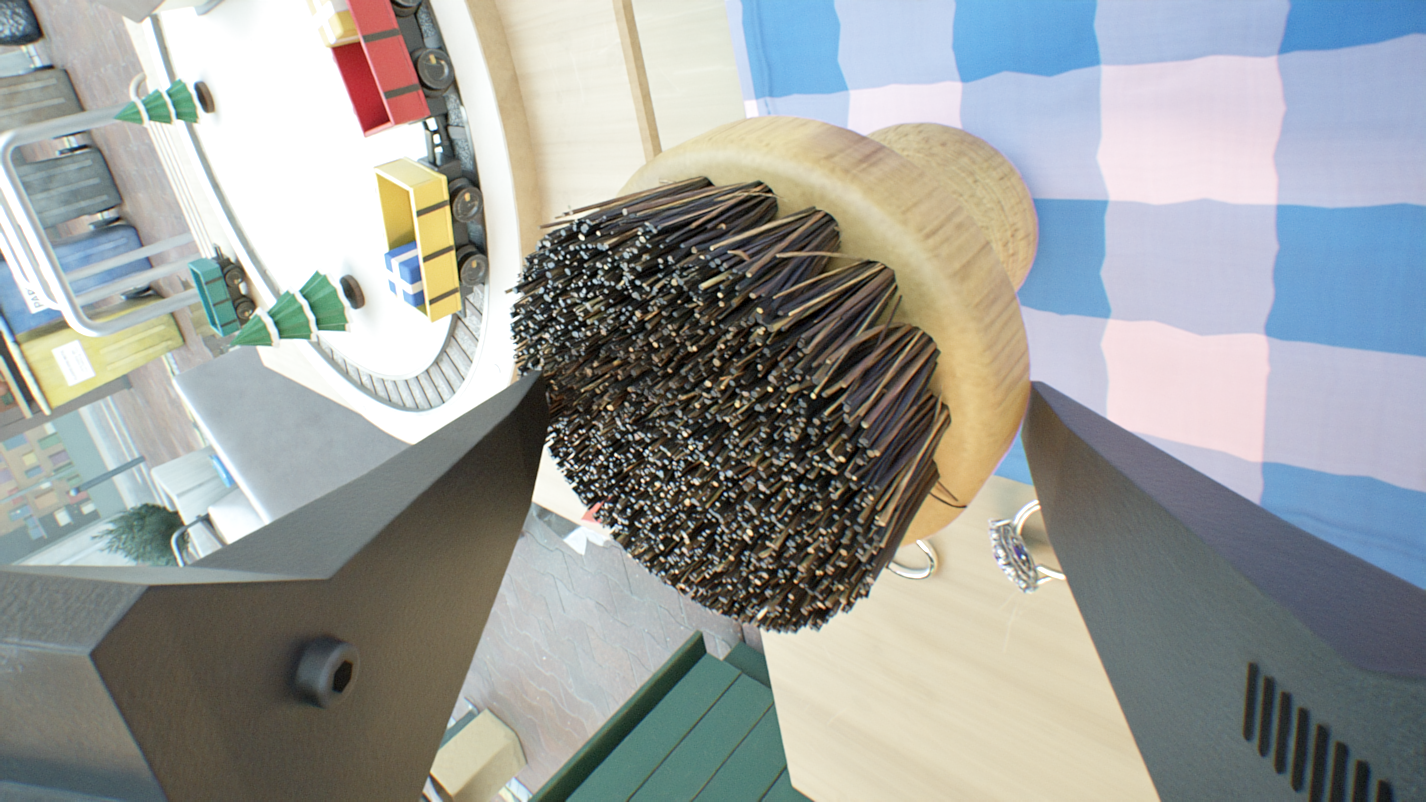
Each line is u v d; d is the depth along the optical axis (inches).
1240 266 5.40
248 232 32.93
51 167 193.55
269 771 2.79
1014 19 5.83
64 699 2.20
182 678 2.40
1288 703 2.57
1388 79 4.54
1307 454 5.54
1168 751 3.24
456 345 23.06
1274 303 5.35
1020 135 6.11
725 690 66.29
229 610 2.57
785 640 10.97
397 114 16.34
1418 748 2.12
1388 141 4.64
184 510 212.52
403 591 3.53
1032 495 7.30
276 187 28.35
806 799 56.07
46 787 2.45
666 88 8.64
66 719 2.24
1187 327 5.78
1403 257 4.79
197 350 211.06
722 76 8.03
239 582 2.60
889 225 3.99
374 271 24.82
